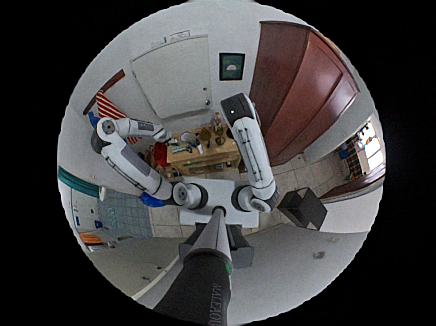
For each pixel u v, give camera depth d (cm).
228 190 63.4
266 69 39.4
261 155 31.4
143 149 116.5
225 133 102.5
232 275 44.5
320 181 162.4
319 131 71.2
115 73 21.0
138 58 18.6
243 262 22.3
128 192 108.2
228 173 173.7
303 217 115.6
